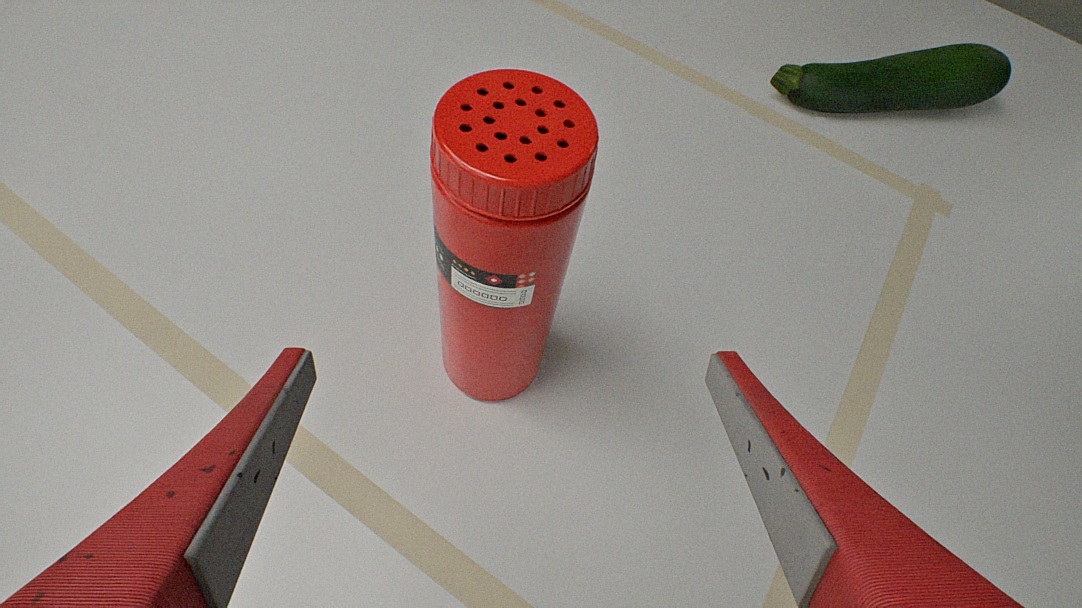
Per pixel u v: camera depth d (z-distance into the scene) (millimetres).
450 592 254
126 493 258
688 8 512
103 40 407
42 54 394
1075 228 425
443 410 296
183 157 361
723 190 400
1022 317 374
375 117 398
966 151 456
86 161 351
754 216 391
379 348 310
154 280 315
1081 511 308
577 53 460
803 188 411
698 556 274
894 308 364
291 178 362
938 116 475
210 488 67
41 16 413
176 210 340
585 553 269
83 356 288
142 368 289
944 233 405
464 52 444
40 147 352
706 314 346
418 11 465
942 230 406
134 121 371
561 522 275
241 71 406
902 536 65
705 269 363
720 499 289
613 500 283
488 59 443
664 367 324
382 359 307
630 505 283
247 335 305
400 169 376
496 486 280
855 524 66
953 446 319
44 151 351
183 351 296
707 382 103
